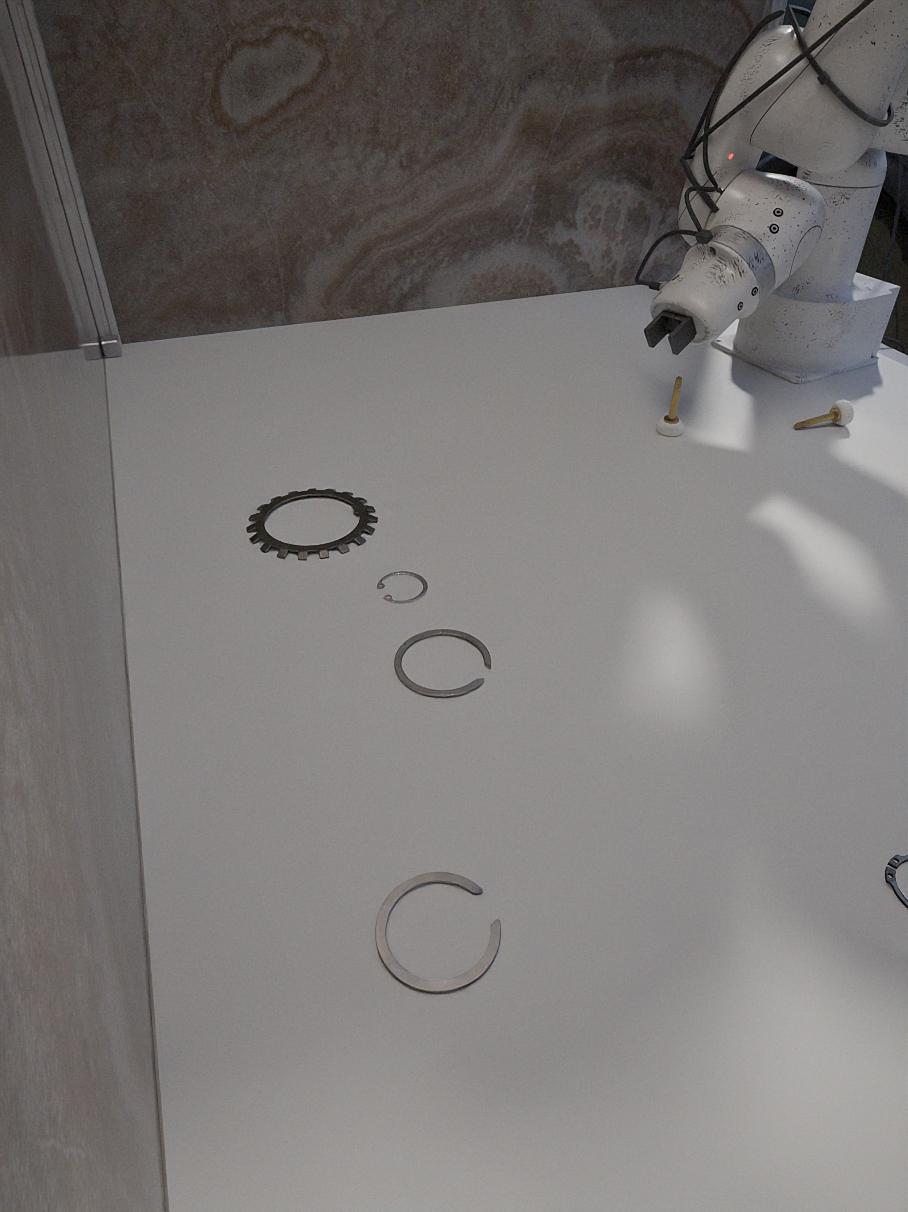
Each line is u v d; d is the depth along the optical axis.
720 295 0.647
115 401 0.762
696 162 0.671
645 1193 0.272
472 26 0.816
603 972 0.332
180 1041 0.309
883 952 0.340
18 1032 0.173
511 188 0.928
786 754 0.426
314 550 0.564
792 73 0.591
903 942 0.344
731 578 0.549
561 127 0.907
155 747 0.425
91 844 0.281
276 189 0.841
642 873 0.369
